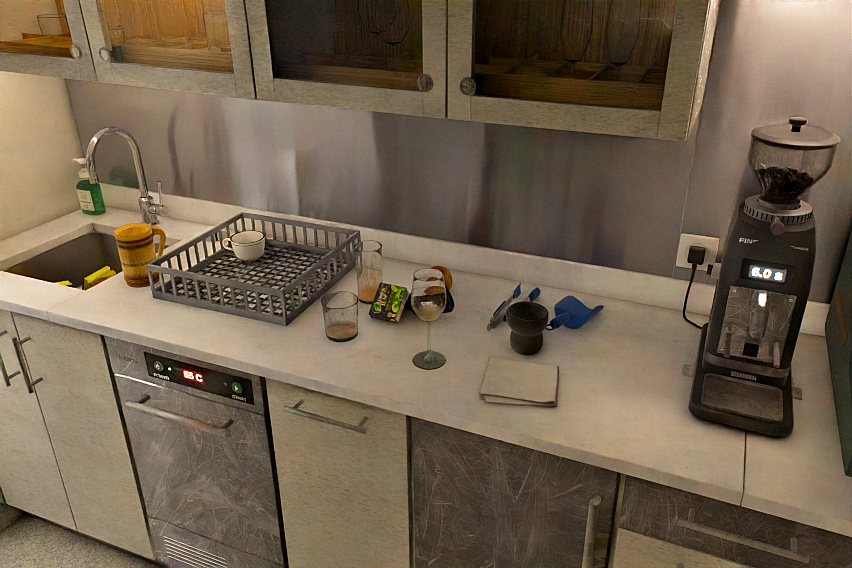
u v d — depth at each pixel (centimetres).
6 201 213.8
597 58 157.3
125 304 177.7
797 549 120.8
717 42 146.9
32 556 223.3
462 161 181.1
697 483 120.9
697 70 121.1
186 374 166.6
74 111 228.5
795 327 133.7
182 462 182.2
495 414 136.8
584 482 133.0
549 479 136.1
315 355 156.0
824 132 129.7
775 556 123.1
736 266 133.2
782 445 128.9
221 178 215.7
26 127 215.6
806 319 162.4
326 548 173.1
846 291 141.2
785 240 129.3
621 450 127.5
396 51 175.5
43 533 231.5
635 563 136.1
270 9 150.6
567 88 135.5
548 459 134.2
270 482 171.2
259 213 214.3
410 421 147.3
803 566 121.7
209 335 163.9
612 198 169.4
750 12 142.5
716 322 139.3
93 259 229.9
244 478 174.7
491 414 136.8
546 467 135.2
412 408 140.0
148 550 206.7
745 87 148.3
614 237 173.3
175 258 202.2
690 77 121.8
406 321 169.3
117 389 182.4
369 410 147.8
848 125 143.9
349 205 200.9
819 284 158.8
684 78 122.3
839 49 139.3
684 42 120.0
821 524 114.8
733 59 147.1
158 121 216.3
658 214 166.7
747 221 134.1
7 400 203.0
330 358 154.9
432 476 148.4
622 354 156.0
